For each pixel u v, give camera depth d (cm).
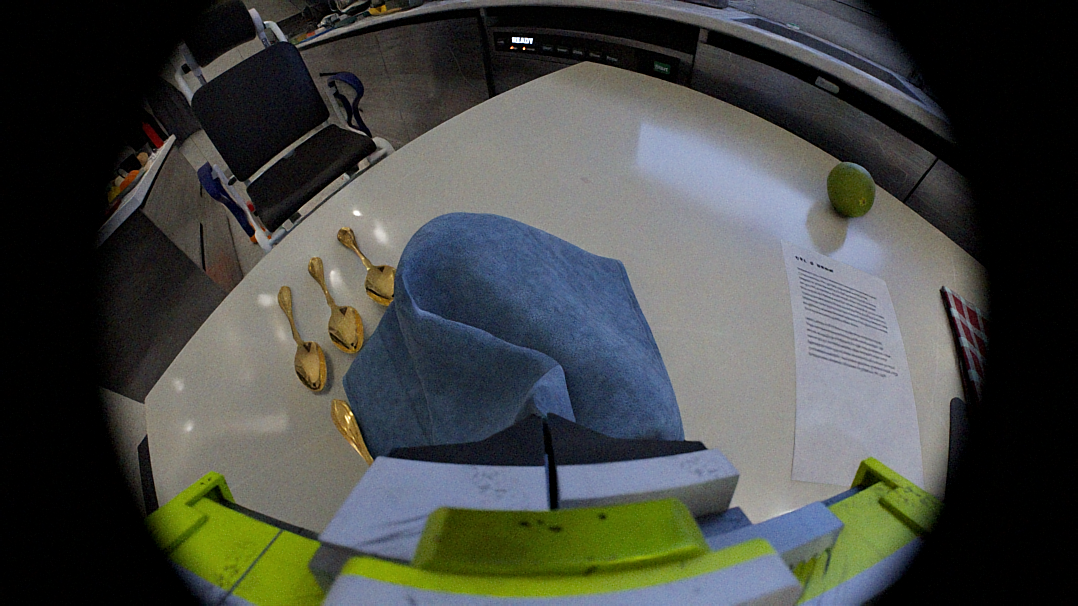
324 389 19.7
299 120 87.7
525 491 5.5
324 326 22.6
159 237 63.3
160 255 65.8
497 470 6.1
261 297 25.0
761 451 15.7
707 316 20.9
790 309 20.6
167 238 66.2
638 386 16.0
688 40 47.2
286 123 84.1
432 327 15.3
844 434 15.0
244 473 15.9
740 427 16.7
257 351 21.7
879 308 19.6
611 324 19.2
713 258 23.6
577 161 31.1
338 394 19.5
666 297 22.0
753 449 15.8
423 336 15.5
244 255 151.6
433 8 67.5
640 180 29.0
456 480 5.7
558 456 7.1
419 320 15.0
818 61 29.0
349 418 18.1
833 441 14.9
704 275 22.8
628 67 56.6
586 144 32.9
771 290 21.7
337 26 119.3
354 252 26.6
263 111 74.8
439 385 17.4
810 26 52.4
